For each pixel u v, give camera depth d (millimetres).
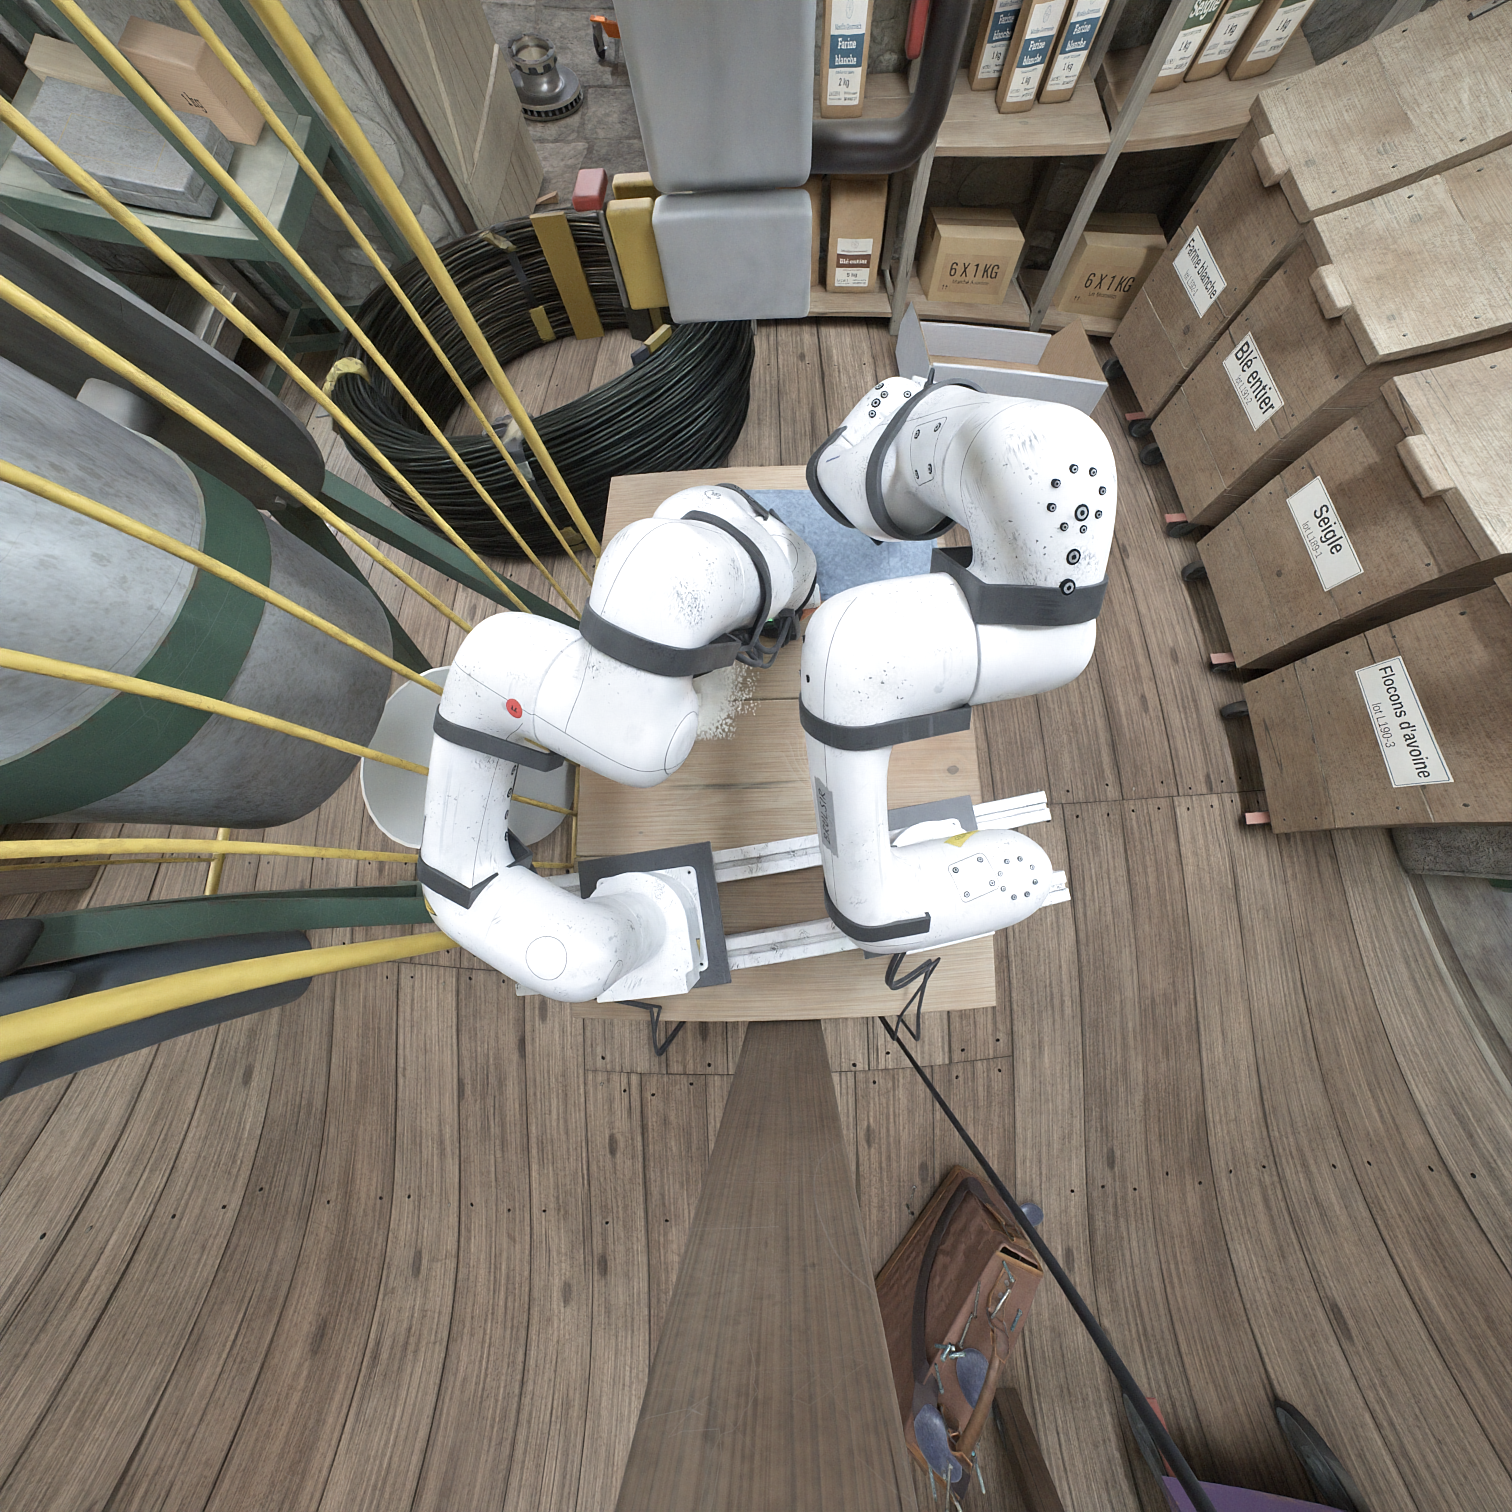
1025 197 1532
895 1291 919
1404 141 959
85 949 382
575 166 2188
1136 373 1502
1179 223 1606
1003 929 1226
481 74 1714
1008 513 218
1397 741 845
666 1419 142
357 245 1598
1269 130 1035
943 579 258
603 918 374
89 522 300
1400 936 1188
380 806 981
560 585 1478
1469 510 741
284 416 457
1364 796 905
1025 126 1180
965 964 633
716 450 1495
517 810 1042
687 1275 198
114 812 387
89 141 1158
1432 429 784
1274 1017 1143
